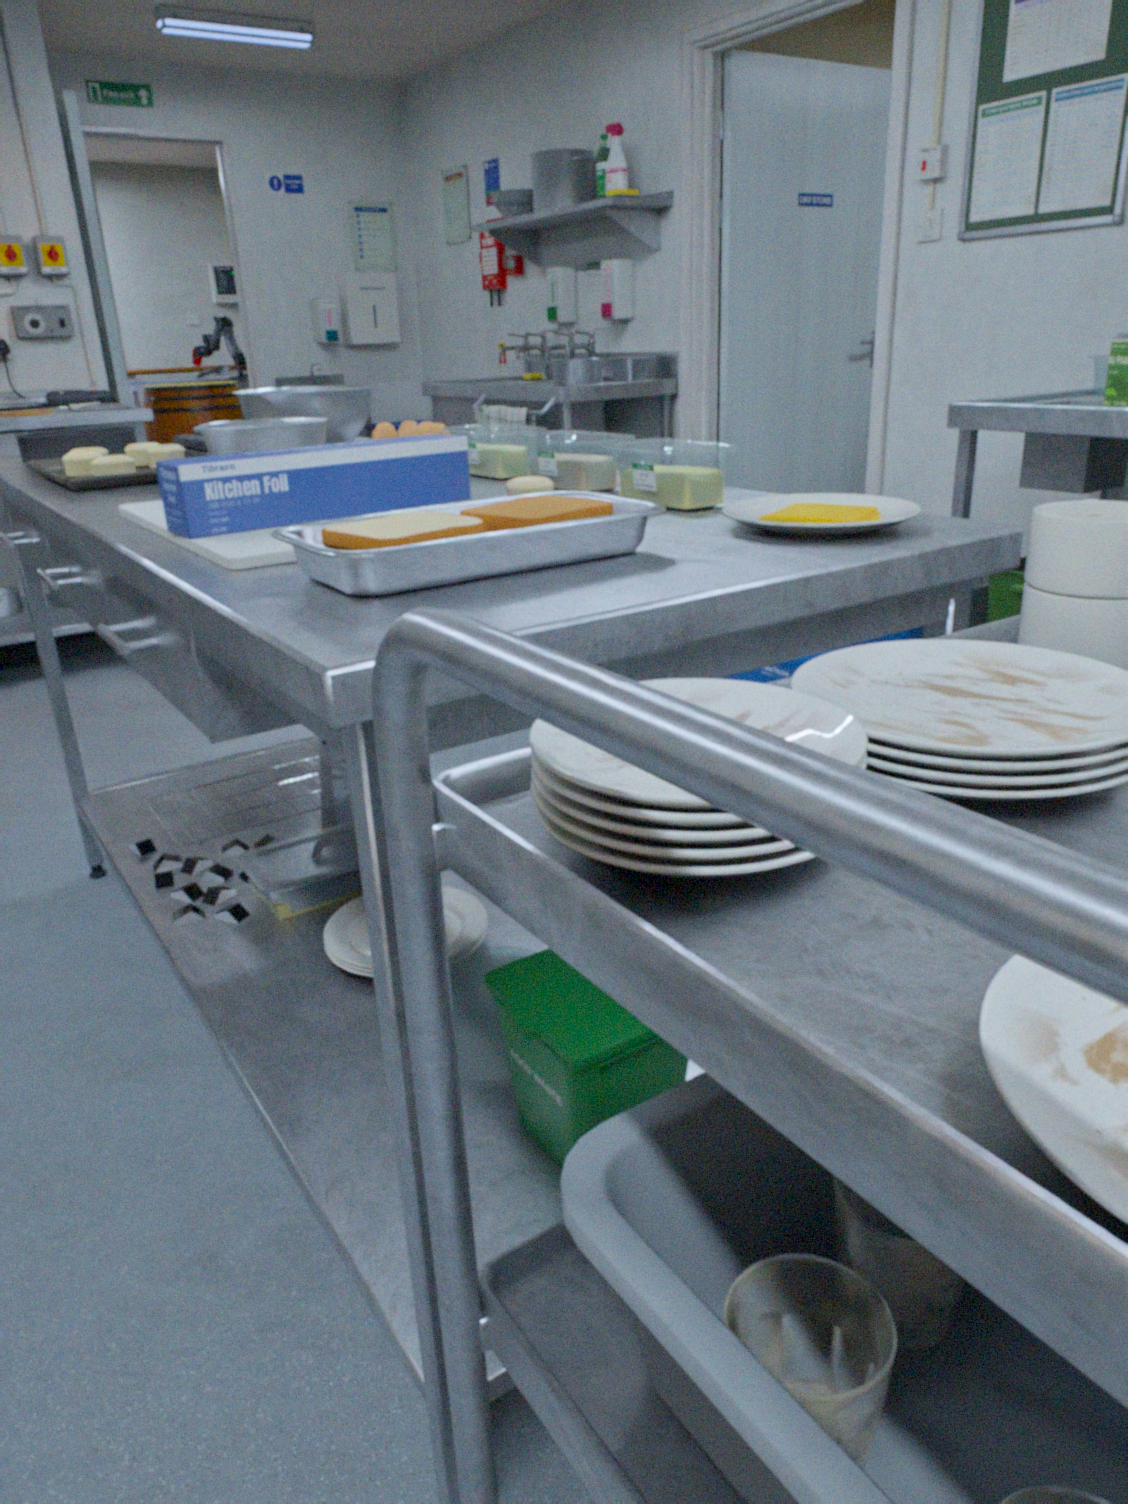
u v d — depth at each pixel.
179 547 1.069
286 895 1.747
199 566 0.972
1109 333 2.897
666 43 4.008
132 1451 1.128
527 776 0.561
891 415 3.555
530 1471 1.093
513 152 4.978
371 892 0.763
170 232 8.068
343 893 1.808
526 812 0.540
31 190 3.840
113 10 4.277
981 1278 0.285
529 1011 1.157
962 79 3.075
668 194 4.179
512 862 0.464
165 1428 1.151
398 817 0.505
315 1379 1.199
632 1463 0.561
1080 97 2.803
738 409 4.417
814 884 0.460
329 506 1.114
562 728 0.356
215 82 5.213
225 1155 1.536
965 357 3.276
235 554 0.955
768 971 0.399
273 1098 1.345
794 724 0.518
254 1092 1.357
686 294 4.207
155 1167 1.519
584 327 4.840
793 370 4.522
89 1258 1.371
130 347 8.142
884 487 3.648
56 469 1.801
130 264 7.982
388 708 0.484
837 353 4.632
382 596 0.830
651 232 4.265
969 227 3.151
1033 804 0.527
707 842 0.437
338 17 4.489
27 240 3.876
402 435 1.652
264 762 2.429
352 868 1.783
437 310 5.919
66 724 2.229
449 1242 0.603
